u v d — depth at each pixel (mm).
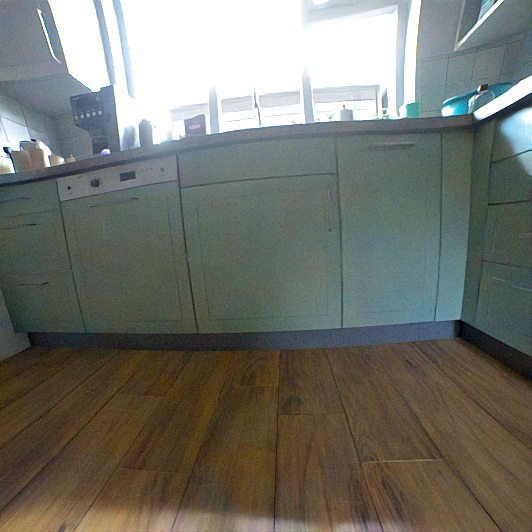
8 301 1176
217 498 481
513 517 420
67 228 1052
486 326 826
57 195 1023
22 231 1079
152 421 723
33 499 502
